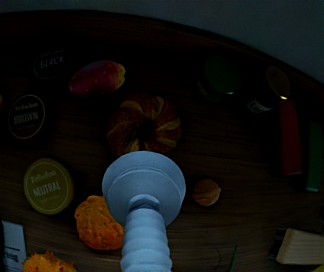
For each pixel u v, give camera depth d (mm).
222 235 282
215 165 301
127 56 305
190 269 260
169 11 237
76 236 237
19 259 200
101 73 237
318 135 322
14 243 204
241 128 325
